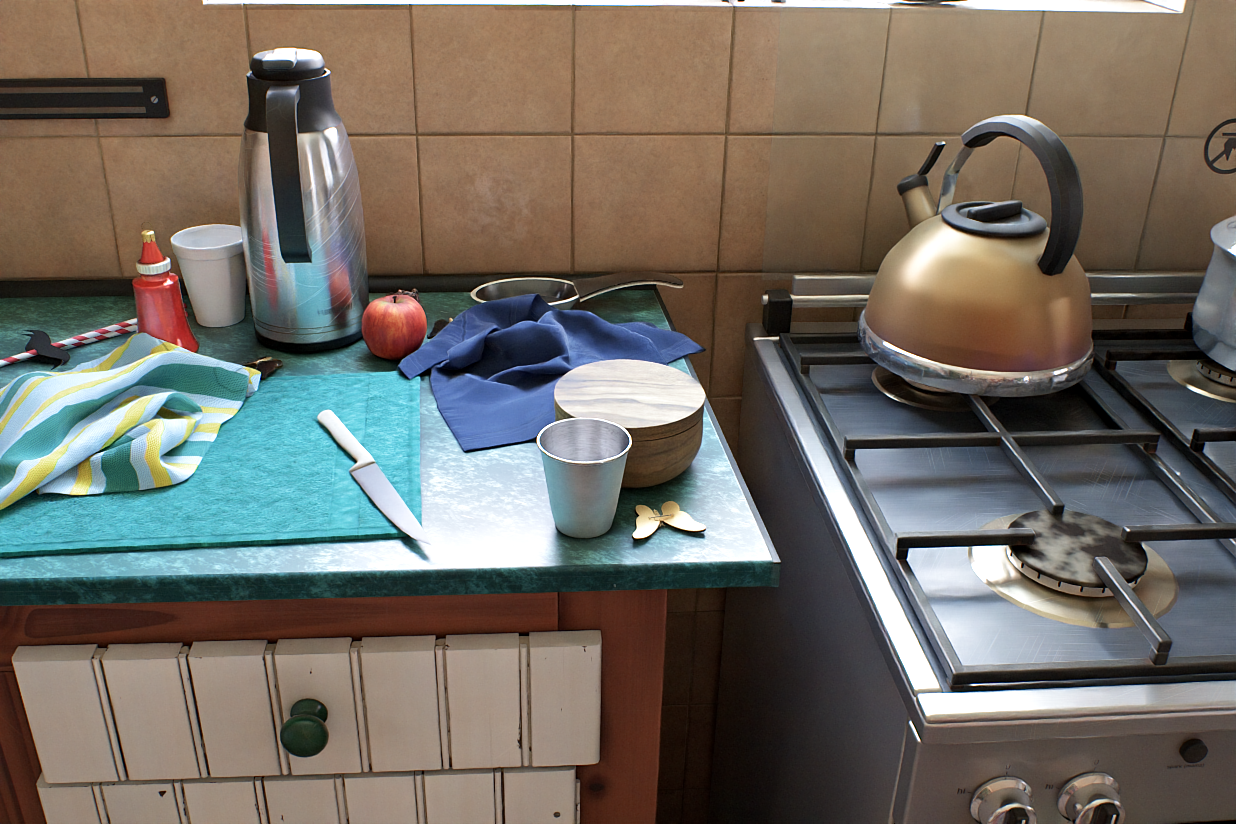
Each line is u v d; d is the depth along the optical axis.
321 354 1.222
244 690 0.927
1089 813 0.807
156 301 1.119
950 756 0.805
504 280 1.358
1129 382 1.256
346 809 0.994
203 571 0.873
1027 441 1.070
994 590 0.912
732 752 1.512
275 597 0.879
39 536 0.903
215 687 0.924
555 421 1.003
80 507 0.941
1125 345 1.344
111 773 0.956
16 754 0.967
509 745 0.972
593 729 0.970
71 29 1.236
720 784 1.608
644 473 0.964
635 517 0.951
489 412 1.104
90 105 1.258
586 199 1.362
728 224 1.388
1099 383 1.252
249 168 1.151
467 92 1.296
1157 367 1.292
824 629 1.042
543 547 0.910
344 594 0.882
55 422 0.986
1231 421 1.178
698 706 1.718
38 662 0.901
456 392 1.140
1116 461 1.100
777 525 1.226
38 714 0.924
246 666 0.917
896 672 0.836
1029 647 0.850
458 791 0.991
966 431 1.149
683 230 1.387
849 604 0.961
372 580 0.878
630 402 0.982
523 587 0.891
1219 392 1.230
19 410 1.010
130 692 0.920
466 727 0.960
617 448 0.931
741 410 1.414
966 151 1.180
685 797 1.798
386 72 1.281
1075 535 0.943
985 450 1.115
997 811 0.802
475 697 0.946
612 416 0.960
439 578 0.881
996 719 0.780
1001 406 1.199
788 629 1.183
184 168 1.311
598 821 1.047
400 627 0.936
